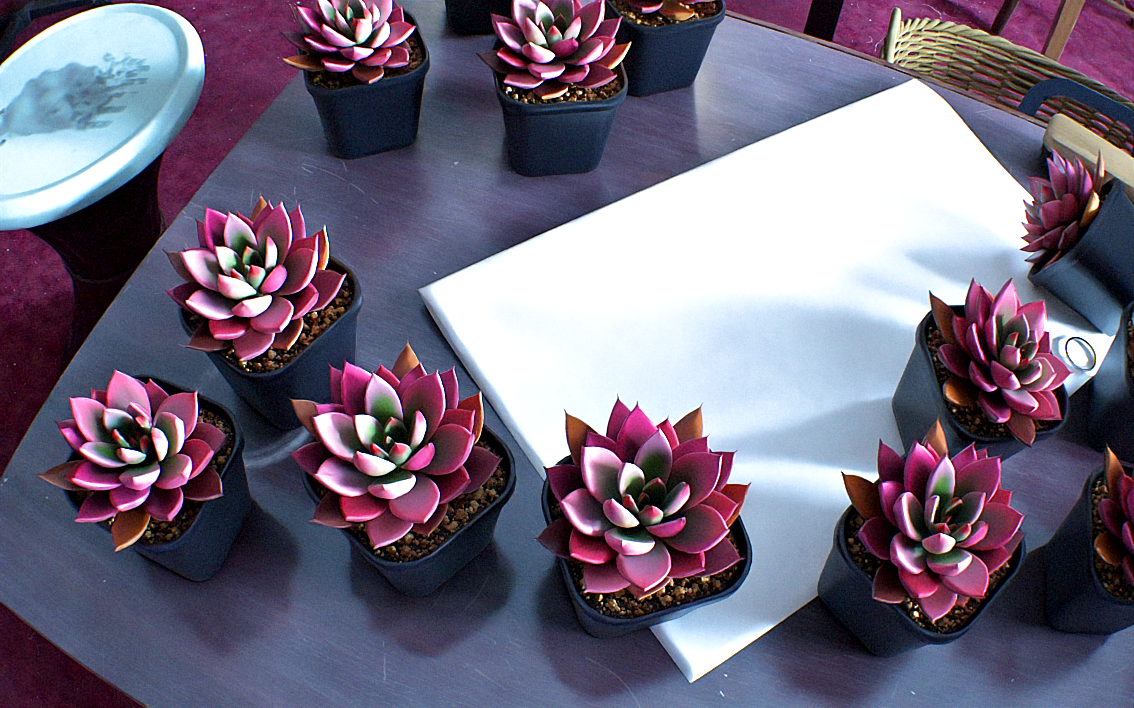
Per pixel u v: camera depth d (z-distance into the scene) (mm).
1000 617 511
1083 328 643
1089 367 622
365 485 433
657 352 600
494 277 609
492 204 664
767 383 594
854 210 681
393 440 436
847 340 618
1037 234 637
